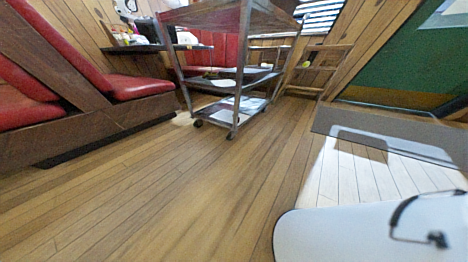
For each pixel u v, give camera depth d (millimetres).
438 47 968
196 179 629
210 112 999
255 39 1501
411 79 1152
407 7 859
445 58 985
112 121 798
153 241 424
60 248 412
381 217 171
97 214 498
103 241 426
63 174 665
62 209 515
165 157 764
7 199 554
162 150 819
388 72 1197
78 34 1106
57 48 507
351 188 579
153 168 692
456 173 642
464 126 1027
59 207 522
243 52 401
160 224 466
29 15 429
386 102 1356
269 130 1010
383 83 1268
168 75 1959
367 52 1098
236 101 577
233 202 531
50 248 412
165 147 844
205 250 404
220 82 710
